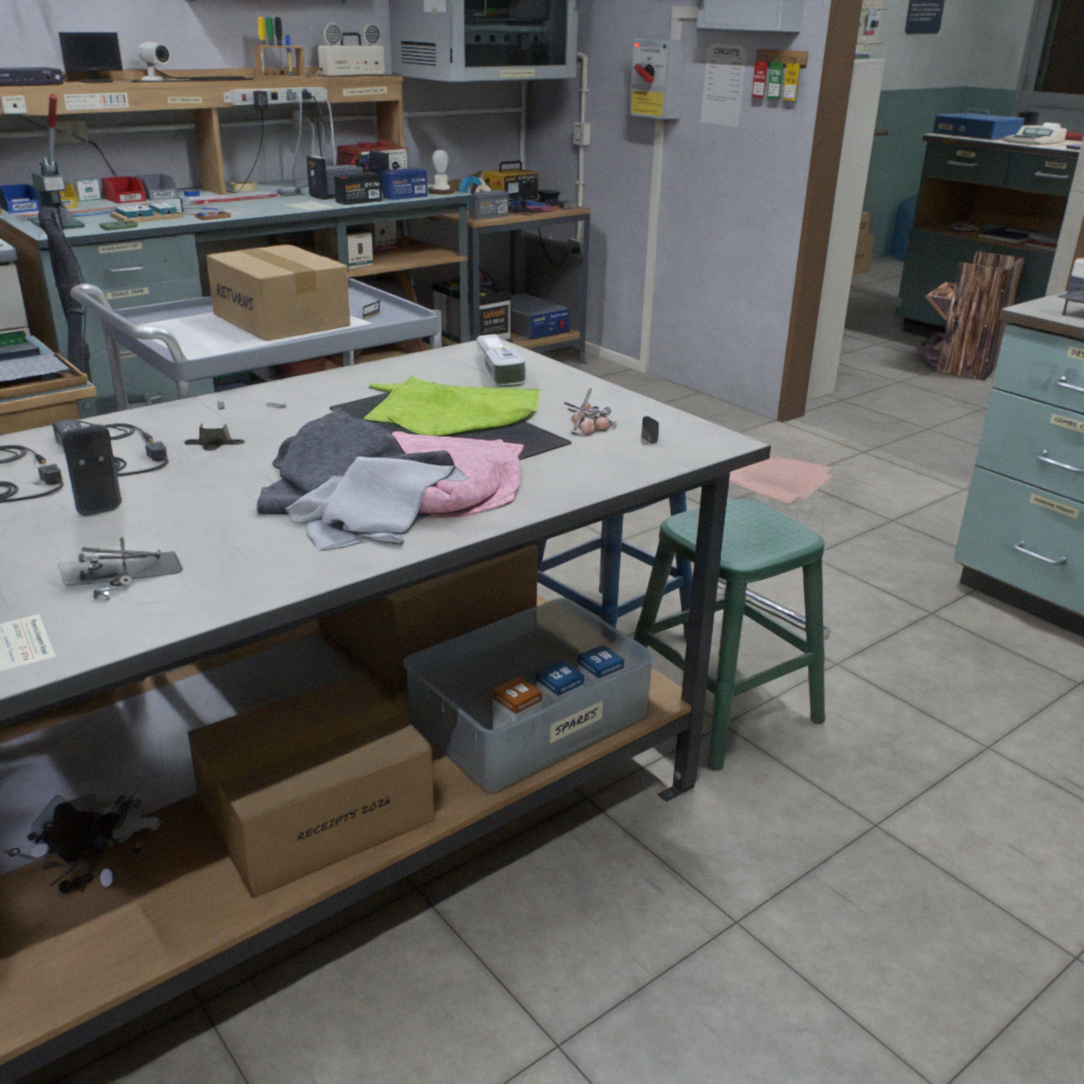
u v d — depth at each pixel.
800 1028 1.631
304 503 1.480
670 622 2.373
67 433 1.440
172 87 3.546
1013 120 4.627
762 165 3.779
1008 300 4.489
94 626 1.238
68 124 3.564
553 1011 1.651
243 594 1.310
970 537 2.771
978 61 6.553
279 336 2.156
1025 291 4.616
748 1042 1.607
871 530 3.200
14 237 3.282
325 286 2.182
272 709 1.734
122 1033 1.602
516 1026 1.625
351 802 1.601
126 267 3.239
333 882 1.598
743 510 2.261
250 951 1.530
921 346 4.635
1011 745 2.271
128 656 1.184
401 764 1.630
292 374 3.865
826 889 1.890
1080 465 2.486
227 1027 1.615
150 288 3.307
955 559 2.825
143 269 3.273
